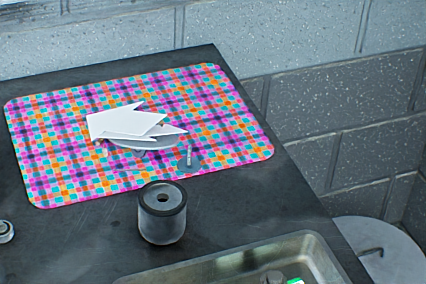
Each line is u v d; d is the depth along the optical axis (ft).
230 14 4.601
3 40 4.131
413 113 5.896
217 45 4.718
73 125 3.996
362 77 5.398
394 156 6.142
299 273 3.335
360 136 5.812
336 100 5.450
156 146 3.689
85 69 4.383
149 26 4.440
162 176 3.747
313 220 3.591
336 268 3.206
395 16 5.129
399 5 5.077
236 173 3.803
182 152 3.887
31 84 4.250
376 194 6.382
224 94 4.270
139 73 4.383
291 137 5.523
